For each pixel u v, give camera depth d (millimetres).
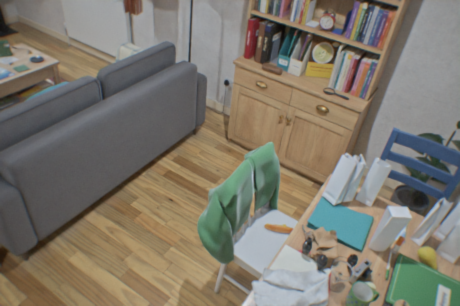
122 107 2296
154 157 2817
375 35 2310
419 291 1419
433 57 2413
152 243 2401
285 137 2904
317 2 2620
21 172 1853
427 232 1602
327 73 2707
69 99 2138
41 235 2151
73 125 2080
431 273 1489
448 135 2604
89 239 2377
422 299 1393
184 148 3186
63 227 2429
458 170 1905
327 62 2668
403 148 2834
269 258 1860
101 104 2270
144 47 3852
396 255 1598
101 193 2453
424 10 2311
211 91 3638
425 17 2327
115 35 3894
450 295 1419
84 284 2136
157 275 2227
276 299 1378
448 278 1478
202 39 3382
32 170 1901
